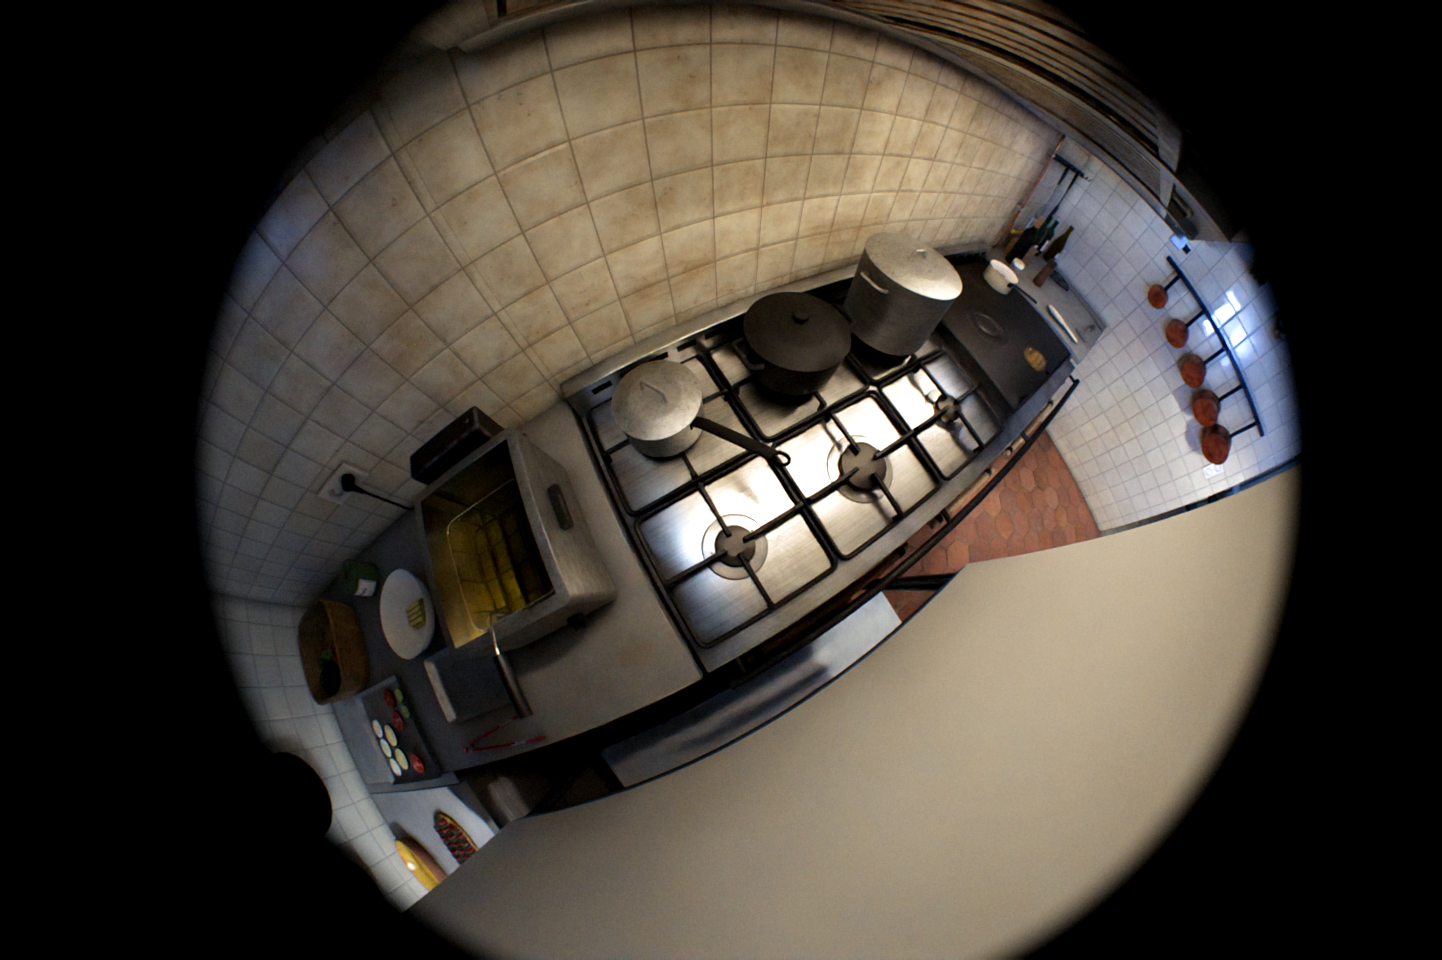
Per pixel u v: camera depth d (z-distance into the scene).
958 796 0.168
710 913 0.132
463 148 0.176
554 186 0.308
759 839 0.239
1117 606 0.201
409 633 0.483
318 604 0.372
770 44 0.216
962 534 1.562
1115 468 1.340
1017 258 1.010
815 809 0.258
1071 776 0.100
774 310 0.660
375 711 0.383
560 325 0.537
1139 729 0.077
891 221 0.721
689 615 0.618
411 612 0.492
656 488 0.699
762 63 0.248
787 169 0.467
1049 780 0.113
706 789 0.403
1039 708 0.193
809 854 0.188
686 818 0.331
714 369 0.804
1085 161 0.583
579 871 0.217
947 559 1.515
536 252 0.383
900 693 0.409
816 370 0.630
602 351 0.664
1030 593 0.381
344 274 0.168
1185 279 0.436
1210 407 0.515
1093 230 0.825
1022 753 0.162
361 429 0.354
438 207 0.218
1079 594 0.278
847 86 0.313
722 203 0.488
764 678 1.118
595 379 0.673
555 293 0.472
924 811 0.175
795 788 0.318
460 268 0.315
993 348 0.850
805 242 0.679
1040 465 1.732
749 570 0.612
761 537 0.672
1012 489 1.662
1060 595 0.313
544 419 0.698
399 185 0.150
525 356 0.541
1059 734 0.146
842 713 0.455
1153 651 0.116
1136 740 0.072
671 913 0.135
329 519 0.384
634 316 0.632
